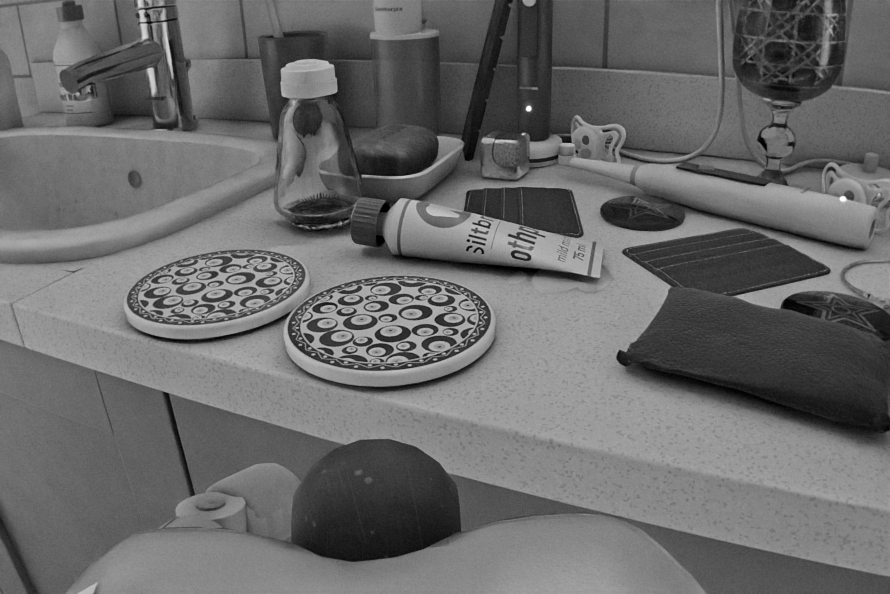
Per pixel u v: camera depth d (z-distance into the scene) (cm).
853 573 24.7
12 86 81.1
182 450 39.3
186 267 39.9
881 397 25.5
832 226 41.6
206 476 38.8
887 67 53.0
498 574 5.0
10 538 58.4
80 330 36.2
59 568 56.1
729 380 27.7
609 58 62.2
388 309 34.5
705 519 25.0
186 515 12.9
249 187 53.9
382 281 37.4
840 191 44.3
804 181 54.6
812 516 23.1
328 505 5.8
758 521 24.1
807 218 42.5
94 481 46.5
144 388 37.9
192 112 77.2
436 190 54.2
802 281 38.0
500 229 40.2
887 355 28.4
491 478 28.4
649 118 62.2
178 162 70.1
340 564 5.4
